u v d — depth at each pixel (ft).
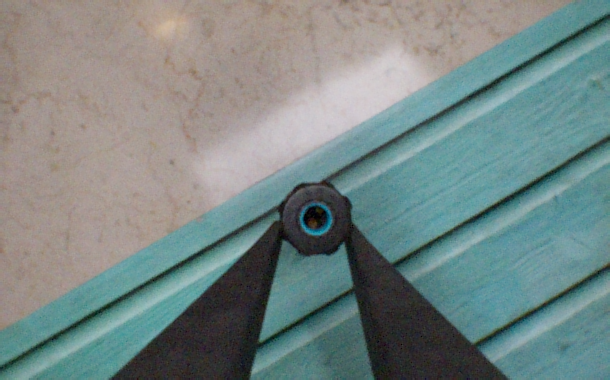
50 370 0.731
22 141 0.749
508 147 0.760
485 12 0.770
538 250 0.750
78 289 0.740
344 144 0.758
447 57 0.764
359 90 0.760
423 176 0.756
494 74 0.768
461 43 0.766
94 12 0.764
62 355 0.733
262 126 0.754
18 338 0.734
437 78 0.762
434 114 0.763
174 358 0.185
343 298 0.743
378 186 0.754
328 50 0.763
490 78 0.767
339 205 0.350
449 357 0.186
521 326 0.743
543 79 0.768
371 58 0.763
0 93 0.754
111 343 0.735
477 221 0.752
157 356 0.186
